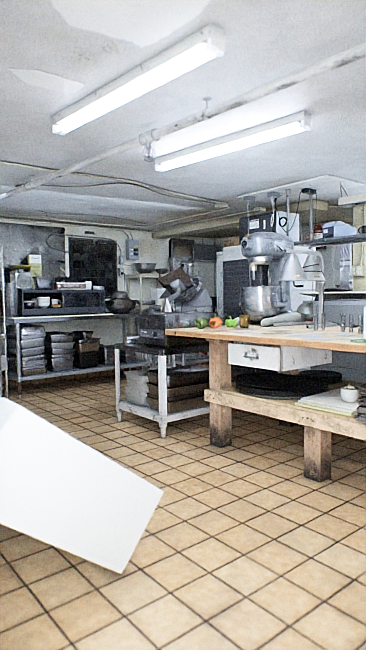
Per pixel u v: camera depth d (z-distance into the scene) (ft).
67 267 20.507
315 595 5.701
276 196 14.479
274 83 6.625
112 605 5.574
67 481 5.589
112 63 6.490
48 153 10.500
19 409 5.199
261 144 10.068
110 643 4.951
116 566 6.063
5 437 5.112
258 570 6.228
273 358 9.570
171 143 9.924
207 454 10.805
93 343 19.139
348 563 6.362
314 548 6.749
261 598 5.652
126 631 5.126
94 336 21.464
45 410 15.262
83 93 7.433
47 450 5.419
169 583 5.971
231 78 6.986
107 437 12.211
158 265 23.596
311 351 10.188
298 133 9.410
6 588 5.913
